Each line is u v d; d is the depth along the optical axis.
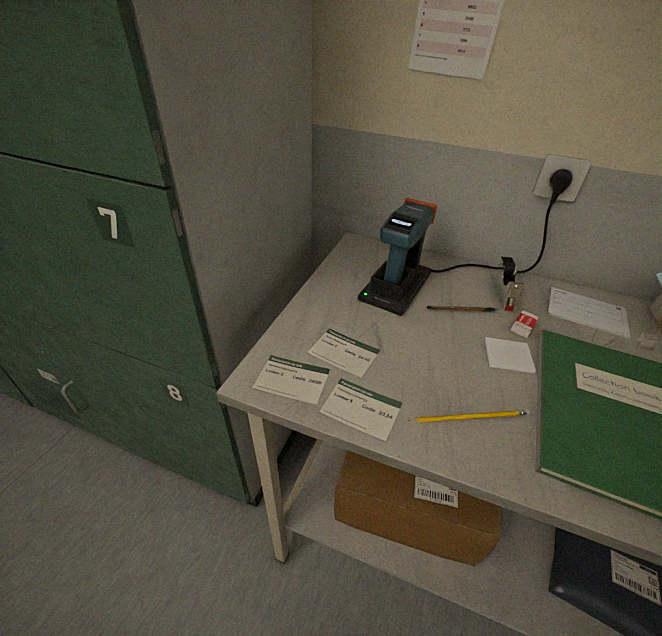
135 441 1.145
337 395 0.564
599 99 0.654
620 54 0.611
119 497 1.235
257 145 0.663
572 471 0.467
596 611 0.820
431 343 0.665
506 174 0.779
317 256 1.089
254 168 0.674
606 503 0.452
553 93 0.672
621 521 0.436
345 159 0.888
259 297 0.830
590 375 0.598
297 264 0.986
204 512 1.212
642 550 0.417
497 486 0.464
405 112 0.780
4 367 1.202
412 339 0.671
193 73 0.482
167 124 0.464
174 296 0.623
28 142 0.532
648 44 0.593
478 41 0.666
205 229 0.590
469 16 0.650
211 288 0.648
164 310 0.659
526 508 0.450
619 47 0.607
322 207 0.987
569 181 0.714
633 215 0.738
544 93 0.677
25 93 0.481
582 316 0.740
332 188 0.944
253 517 1.208
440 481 0.482
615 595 0.831
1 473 1.277
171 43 0.438
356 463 0.893
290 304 0.734
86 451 1.356
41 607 1.000
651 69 0.608
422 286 0.804
